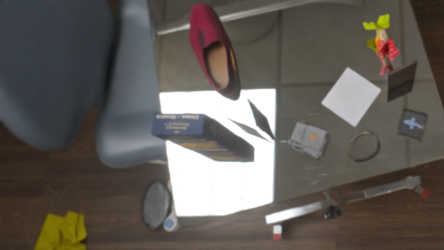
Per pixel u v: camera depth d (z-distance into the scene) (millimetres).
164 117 1002
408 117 1174
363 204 2096
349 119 1189
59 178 2214
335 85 1214
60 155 2243
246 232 2096
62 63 1491
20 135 1385
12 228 2166
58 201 2186
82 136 2260
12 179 2227
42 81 1433
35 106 1400
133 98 1701
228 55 1215
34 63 1424
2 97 1341
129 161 1633
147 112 1684
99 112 1664
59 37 1493
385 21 1177
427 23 2300
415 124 1167
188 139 1032
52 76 1459
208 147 1127
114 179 2196
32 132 1385
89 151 2239
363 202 2098
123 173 2201
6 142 2277
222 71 1227
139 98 1701
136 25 1765
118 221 2144
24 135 1383
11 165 2245
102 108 1667
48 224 2159
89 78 1570
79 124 1526
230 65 1207
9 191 2212
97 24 1613
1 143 2277
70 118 1485
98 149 1629
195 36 1245
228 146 1148
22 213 2181
